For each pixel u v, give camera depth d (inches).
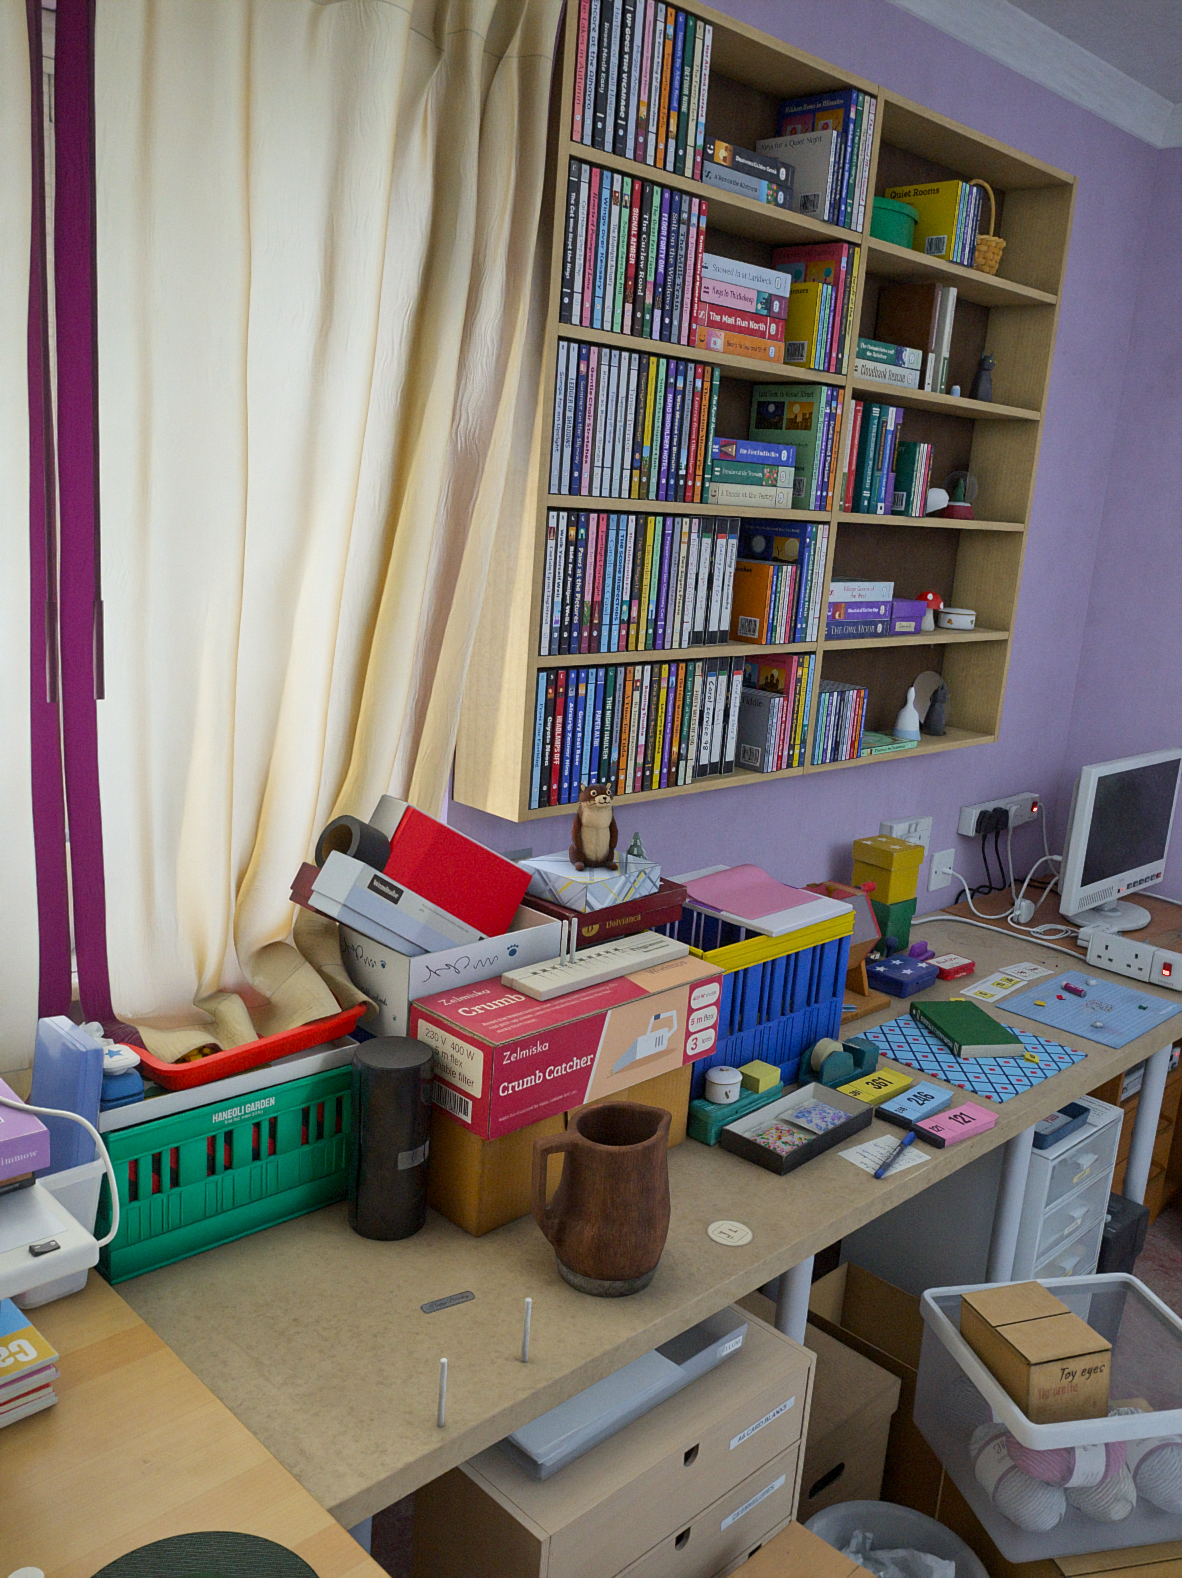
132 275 51.40
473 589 65.33
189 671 56.64
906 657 103.81
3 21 45.29
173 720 57.37
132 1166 53.66
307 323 58.08
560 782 72.17
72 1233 42.88
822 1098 74.57
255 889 60.31
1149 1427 60.23
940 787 112.28
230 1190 56.87
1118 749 123.78
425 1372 50.11
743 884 78.81
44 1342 46.22
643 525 72.32
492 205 61.54
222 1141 56.05
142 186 51.09
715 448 75.78
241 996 61.92
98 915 56.56
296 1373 49.53
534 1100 58.86
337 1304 53.77
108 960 57.24
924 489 90.43
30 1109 45.24
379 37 55.43
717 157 70.91
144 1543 40.45
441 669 66.23
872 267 88.02
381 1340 51.76
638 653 74.20
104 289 50.77
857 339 82.02
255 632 60.20
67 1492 42.20
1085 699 125.53
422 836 62.62
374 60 55.57
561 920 67.57
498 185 61.40
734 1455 55.55
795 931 73.63
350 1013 60.21
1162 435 117.82
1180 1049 118.19
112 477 52.78
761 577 80.91
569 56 62.15
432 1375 49.97
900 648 102.93
